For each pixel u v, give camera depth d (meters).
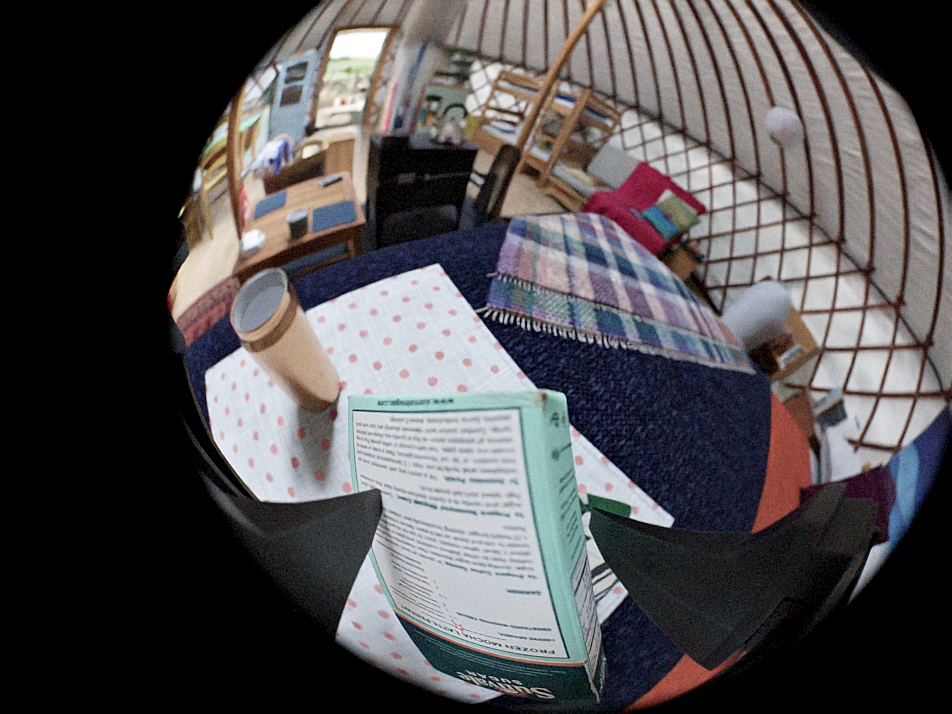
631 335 0.483
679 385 0.462
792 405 0.976
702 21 0.669
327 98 2.329
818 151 0.855
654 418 0.380
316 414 0.161
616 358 0.435
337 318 0.241
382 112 0.580
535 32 1.696
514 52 2.242
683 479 0.317
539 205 2.265
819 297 1.338
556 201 2.526
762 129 1.316
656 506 0.270
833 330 1.141
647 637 0.105
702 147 2.417
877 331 0.718
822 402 0.782
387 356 0.255
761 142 1.477
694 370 0.519
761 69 0.712
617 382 0.399
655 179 2.300
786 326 1.510
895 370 0.482
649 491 0.285
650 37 1.231
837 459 0.427
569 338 0.417
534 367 0.350
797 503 0.365
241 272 0.239
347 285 0.278
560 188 2.350
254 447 0.076
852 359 0.878
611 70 2.117
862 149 0.394
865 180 0.528
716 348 0.624
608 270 0.611
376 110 2.218
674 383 0.459
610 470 0.288
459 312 0.350
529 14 1.319
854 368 0.855
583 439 0.305
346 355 0.224
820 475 0.471
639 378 0.427
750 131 1.499
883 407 0.492
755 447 0.434
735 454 0.397
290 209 0.440
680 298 0.708
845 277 1.092
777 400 0.667
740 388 0.568
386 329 0.275
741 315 1.329
